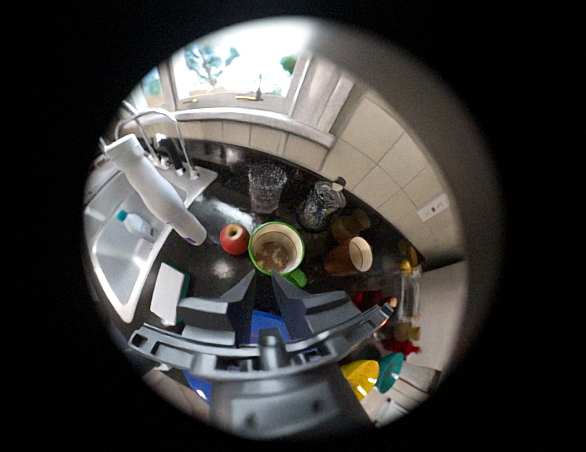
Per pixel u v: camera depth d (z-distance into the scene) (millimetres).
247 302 65
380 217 275
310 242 278
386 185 203
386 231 308
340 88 74
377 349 170
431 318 170
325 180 252
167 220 88
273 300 193
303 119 145
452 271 170
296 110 134
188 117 112
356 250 246
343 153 189
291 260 208
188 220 133
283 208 299
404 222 258
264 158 240
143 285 84
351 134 148
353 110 107
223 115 126
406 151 117
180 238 173
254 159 248
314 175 248
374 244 358
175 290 109
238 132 193
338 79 62
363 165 193
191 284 147
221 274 182
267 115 131
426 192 150
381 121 100
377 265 319
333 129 155
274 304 189
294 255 196
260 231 165
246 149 227
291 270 142
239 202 266
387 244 360
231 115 128
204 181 255
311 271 245
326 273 253
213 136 202
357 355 156
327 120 132
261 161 250
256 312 145
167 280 108
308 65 52
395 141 116
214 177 271
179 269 147
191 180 237
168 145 129
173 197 86
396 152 131
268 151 235
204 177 261
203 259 180
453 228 147
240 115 129
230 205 254
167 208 80
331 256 234
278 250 237
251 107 169
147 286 90
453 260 235
